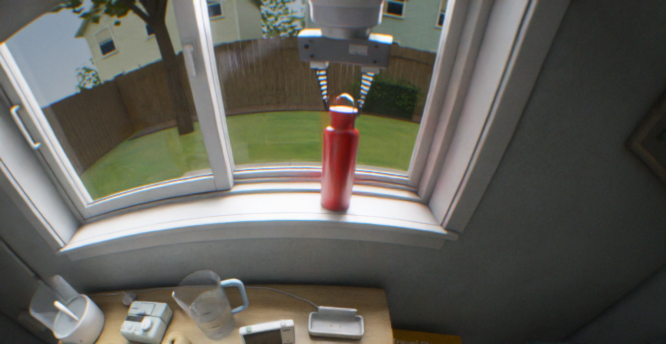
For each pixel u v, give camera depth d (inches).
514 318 31.21
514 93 6.75
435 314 32.68
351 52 7.33
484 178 13.30
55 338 47.63
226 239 22.68
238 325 25.52
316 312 24.80
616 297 20.26
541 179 11.71
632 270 14.59
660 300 12.29
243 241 22.96
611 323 22.76
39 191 14.68
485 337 37.75
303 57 8.22
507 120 8.60
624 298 19.42
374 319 25.50
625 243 12.17
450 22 6.05
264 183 21.72
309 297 26.95
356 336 23.76
